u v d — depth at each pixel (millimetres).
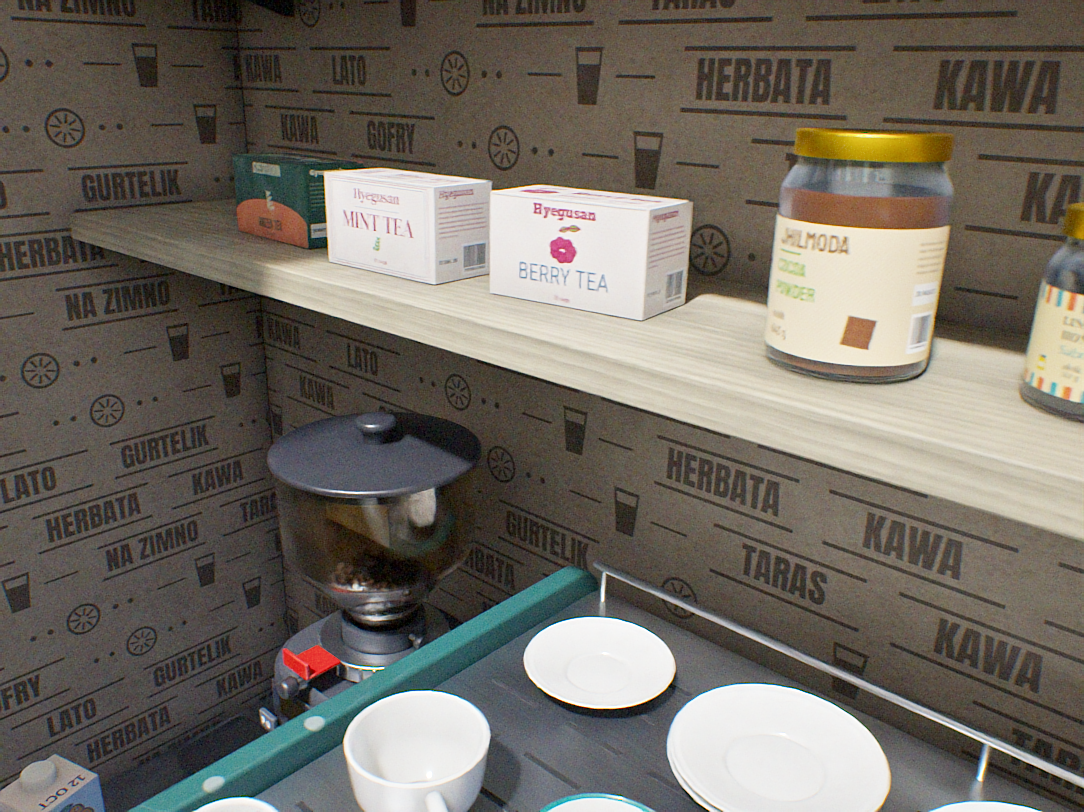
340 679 849
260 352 1261
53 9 969
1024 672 666
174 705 1298
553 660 729
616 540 906
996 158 596
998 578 662
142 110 1063
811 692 719
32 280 1020
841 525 736
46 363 1053
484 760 561
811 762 626
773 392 484
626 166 790
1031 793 622
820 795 592
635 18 749
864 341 486
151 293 1125
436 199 687
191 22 1080
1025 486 402
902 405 469
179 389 1184
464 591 1093
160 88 1072
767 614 806
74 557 1135
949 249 629
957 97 603
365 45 975
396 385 1084
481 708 689
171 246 870
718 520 817
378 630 925
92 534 1145
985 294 621
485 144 894
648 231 597
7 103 959
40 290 1028
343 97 1020
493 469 1004
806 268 490
